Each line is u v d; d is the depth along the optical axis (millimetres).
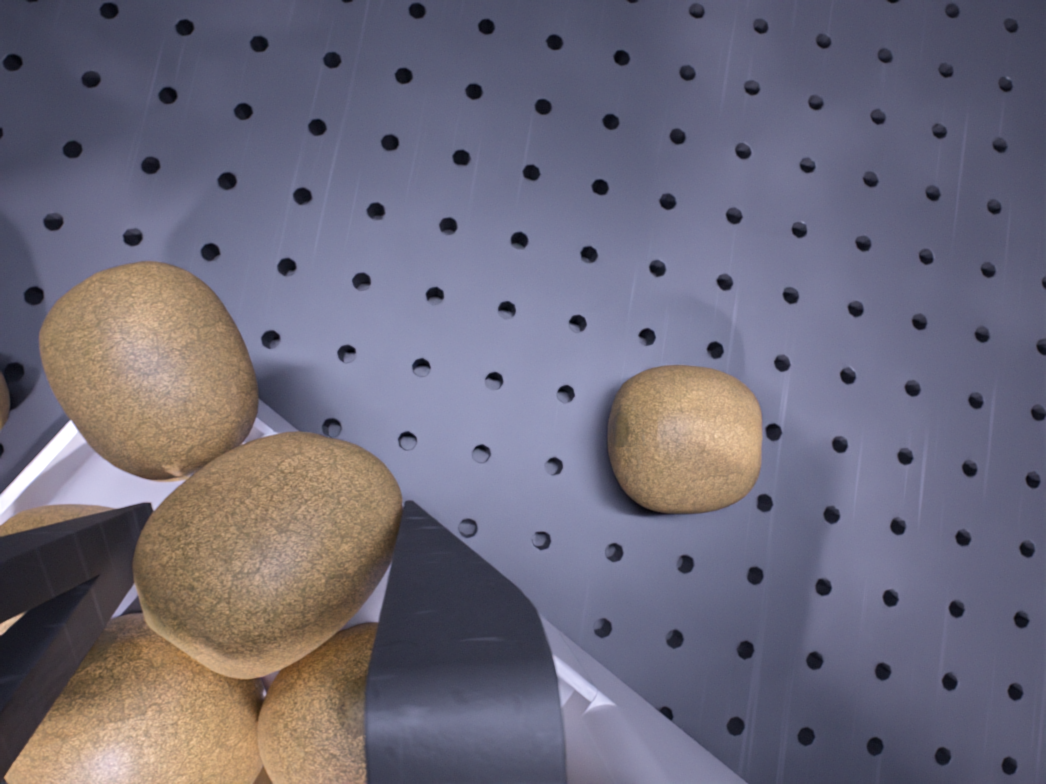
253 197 239
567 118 254
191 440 145
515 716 68
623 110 257
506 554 236
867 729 243
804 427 252
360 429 235
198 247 235
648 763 133
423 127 248
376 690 69
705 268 254
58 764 125
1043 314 267
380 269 241
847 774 241
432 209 245
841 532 249
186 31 249
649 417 208
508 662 72
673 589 241
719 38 264
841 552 248
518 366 243
